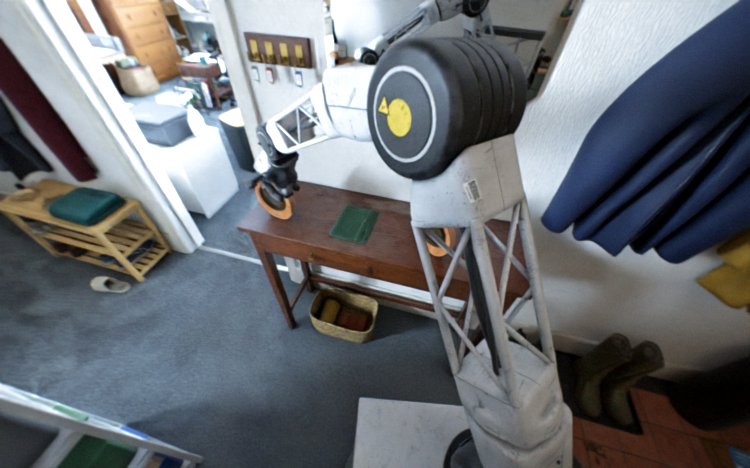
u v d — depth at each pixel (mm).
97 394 1313
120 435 752
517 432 282
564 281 1184
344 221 1002
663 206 728
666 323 1191
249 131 1076
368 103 269
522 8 630
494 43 241
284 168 713
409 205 1093
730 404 1146
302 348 1494
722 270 919
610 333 1333
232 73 931
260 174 708
